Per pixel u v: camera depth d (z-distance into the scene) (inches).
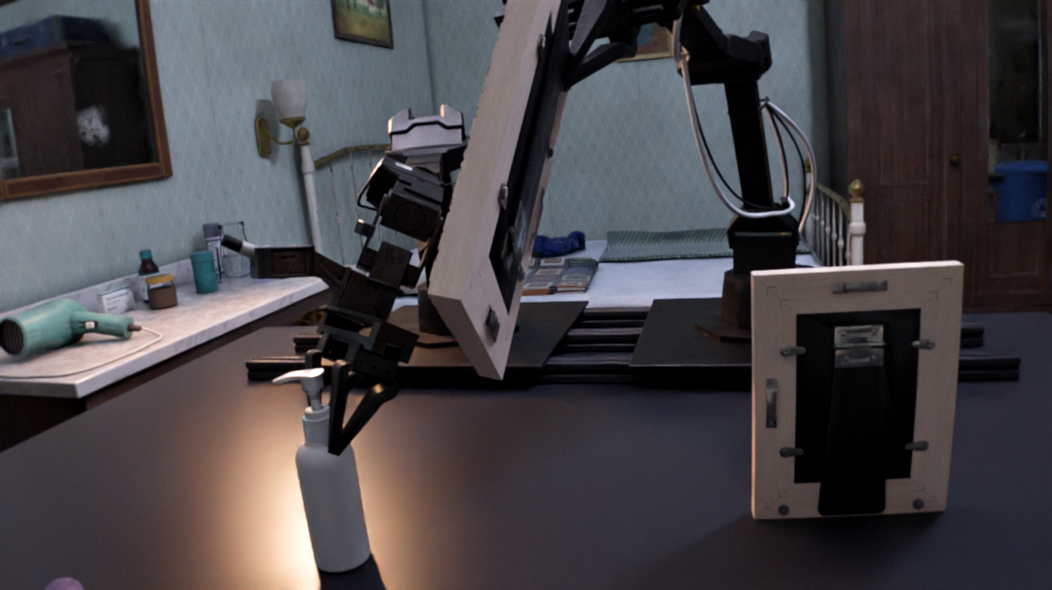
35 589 23.03
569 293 103.68
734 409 34.26
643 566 22.50
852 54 112.89
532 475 29.53
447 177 40.27
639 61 144.37
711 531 24.07
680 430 32.53
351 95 123.00
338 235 118.28
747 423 32.51
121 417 40.39
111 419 40.16
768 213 37.61
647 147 148.04
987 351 34.85
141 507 29.01
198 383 45.87
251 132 96.18
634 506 26.29
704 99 142.74
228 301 68.45
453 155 33.95
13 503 29.81
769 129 140.72
